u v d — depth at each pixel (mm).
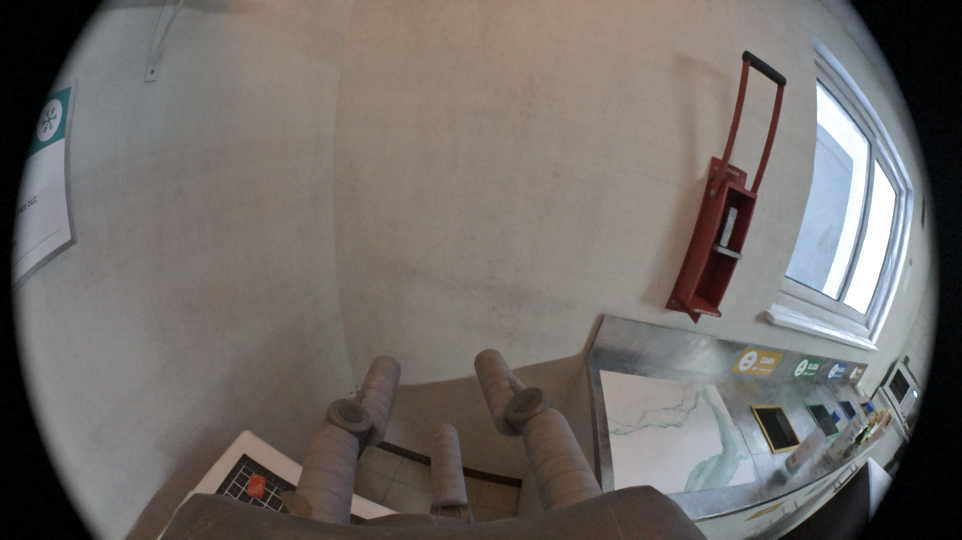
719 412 511
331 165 676
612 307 671
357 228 743
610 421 516
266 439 550
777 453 339
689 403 553
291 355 658
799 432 365
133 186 184
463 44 498
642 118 482
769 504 265
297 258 635
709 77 388
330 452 57
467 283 735
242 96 338
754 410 490
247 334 496
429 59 526
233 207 409
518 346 779
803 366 543
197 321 357
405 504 974
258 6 253
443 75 538
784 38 223
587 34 432
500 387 95
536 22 444
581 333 719
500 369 108
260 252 507
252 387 512
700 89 410
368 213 717
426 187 656
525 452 984
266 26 301
